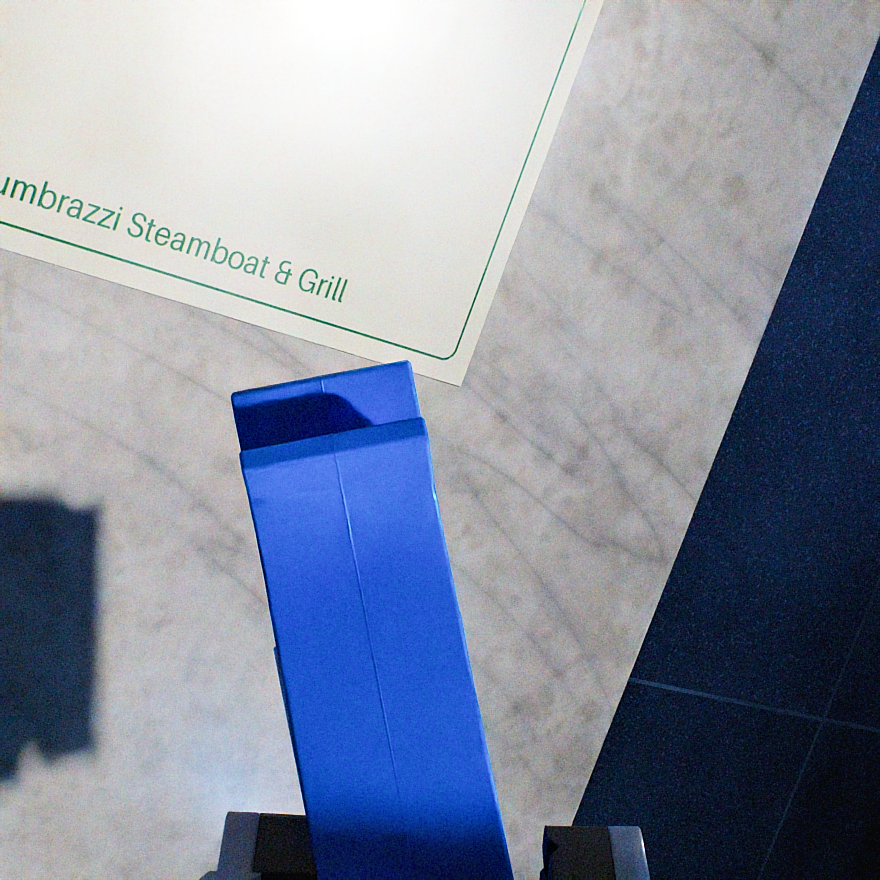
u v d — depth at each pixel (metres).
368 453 0.284
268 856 0.281
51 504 0.365
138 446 0.371
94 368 0.362
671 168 0.415
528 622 0.432
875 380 1.610
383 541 0.291
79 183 0.348
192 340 0.370
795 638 1.654
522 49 0.386
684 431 0.438
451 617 0.288
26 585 0.368
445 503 0.411
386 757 0.283
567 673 0.442
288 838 0.286
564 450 0.423
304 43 0.362
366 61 0.370
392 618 0.288
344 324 0.385
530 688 0.438
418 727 0.284
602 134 0.403
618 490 0.434
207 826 0.405
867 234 1.558
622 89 0.402
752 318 0.438
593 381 0.421
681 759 1.629
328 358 0.386
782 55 0.420
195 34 0.351
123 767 0.391
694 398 0.437
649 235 0.417
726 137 0.419
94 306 0.358
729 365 0.439
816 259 1.538
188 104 0.354
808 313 1.551
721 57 0.412
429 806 0.281
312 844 0.279
